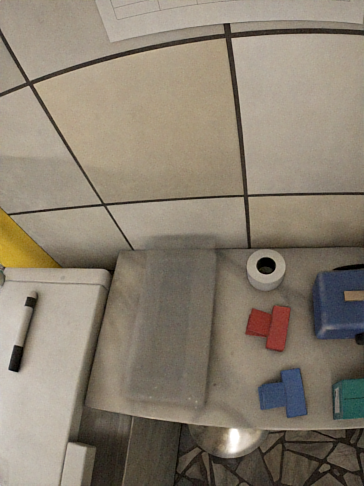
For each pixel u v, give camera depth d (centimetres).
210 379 37.1
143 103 26.8
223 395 35.6
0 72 23.9
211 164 32.8
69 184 38.4
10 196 42.0
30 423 36.4
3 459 33.8
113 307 46.2
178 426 97.5
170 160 33.0
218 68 22.8
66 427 35.3
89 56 22.7
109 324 44.8
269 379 35.3
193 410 35.4
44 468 32.5
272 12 17.7
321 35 18.5
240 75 23.1
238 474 94.9
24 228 49.9
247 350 38.1
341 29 17.6
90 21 19.8
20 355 42.1
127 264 50.1
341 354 34.5
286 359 36.1
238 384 35.9
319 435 95.5
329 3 15.9
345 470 85.2
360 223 37.4
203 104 26.2
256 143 29.3
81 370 39.7
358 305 31.5
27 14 18.8
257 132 28.1
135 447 60.6
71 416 36.2
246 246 46.3
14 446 34.8
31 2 17.9
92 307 44.8
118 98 26.5
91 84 25.3
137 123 29.0
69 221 46.3
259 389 34.7
